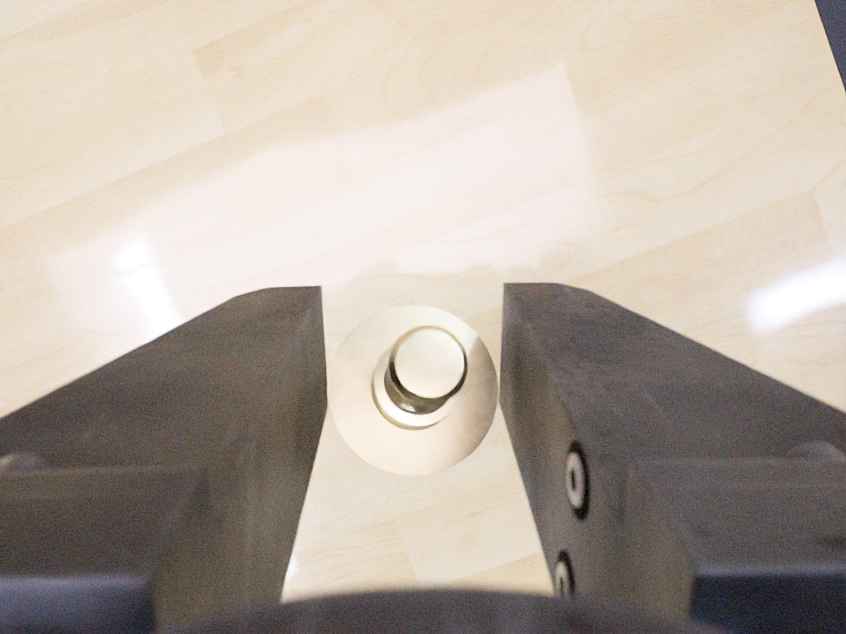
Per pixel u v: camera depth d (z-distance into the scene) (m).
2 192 0.225
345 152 0.217
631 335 0.095
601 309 0.106
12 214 0.226
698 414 0.072
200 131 0.219
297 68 0.215
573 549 0.070
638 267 0.216
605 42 0.208
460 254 0.219
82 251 0.226
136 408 0.075
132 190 0.222
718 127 0.210
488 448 0.226
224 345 0.093
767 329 0.216
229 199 0.221
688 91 0.209
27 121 0.221
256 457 0.068
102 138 0.221
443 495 0.229
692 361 0.086
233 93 0.217
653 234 0.215
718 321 0.217
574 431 0.069
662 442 0.066
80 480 0.050
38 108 0.221
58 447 0.068
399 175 0.217
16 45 0.218
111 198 0.223
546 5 0.208
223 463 0.064
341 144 0.217
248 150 0.219
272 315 0.105
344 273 0.222
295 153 0.218
